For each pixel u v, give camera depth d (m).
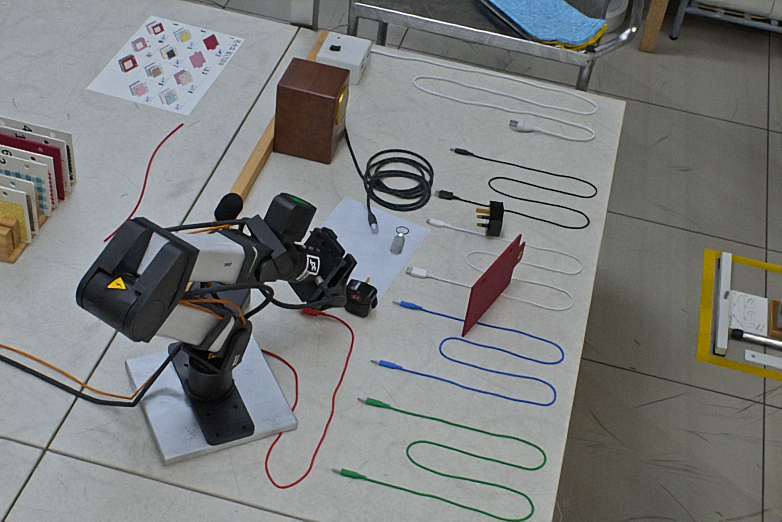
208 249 1.530
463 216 2.152
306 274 1.758
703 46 4.179
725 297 3.160
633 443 2.801
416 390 1.831
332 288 1.794
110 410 1.739
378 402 1.793
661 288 3.215
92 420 1.722
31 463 1.656
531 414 1.820
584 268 2.082
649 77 3.993
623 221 3.410
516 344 1.927
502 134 2.351
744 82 4.032
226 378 1.721
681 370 2.995
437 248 2.080
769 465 2.796
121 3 2.558
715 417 2.889
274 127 2.195
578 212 2.193
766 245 3.401
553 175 2.270
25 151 1.966
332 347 1.879
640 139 3.721
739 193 3.567
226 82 2.382
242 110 2.318
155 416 1.720
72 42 2.429
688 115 3.849
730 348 3.072
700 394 2.941
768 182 3.625
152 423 1.710
